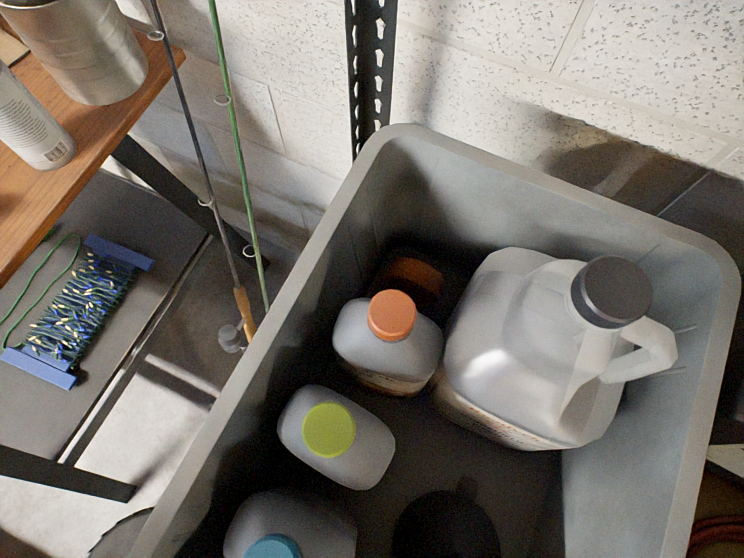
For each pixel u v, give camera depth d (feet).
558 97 1.862
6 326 3.529
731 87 1.551
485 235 1.796
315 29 2.111
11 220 2.134
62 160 2.209
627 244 1.522
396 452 1.804
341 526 1.292
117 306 3.594
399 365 1.342
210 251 3.910
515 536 1.714
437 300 1.891
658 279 1.587
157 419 4.364
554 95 1.862
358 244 1.679
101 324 3.545
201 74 2.819
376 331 1.188
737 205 1.946
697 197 1.998
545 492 1.756
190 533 1.271
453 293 2.028
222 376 4.507
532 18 1.635
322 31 2.103
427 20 1.822
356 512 1.731
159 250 3.758
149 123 3.748
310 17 2.064
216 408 1.233
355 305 1.389
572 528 1.512
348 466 1.200
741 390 1.360
